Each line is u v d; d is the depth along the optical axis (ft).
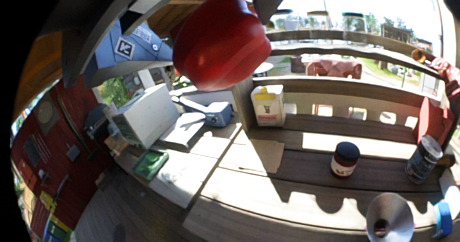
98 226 3.317
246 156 1.470
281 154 1.424
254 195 1.162
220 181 1.342
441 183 0.517
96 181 4.895
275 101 1.563
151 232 3.272
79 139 4.104
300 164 1.297
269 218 0.989
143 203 4.169
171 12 7.254
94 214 3.820
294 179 1.194
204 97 2.382
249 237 0.901
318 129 1.600
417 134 0.997
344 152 0.959
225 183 1.313
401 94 1.054
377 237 0.567
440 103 0.642
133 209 3.993
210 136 1.947
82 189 4.120
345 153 0.949
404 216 0.516
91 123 3.686
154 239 3.090
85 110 4.285
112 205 4.213
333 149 1.330
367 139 1.301
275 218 0.991
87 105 4.354
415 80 7.548
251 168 1.373
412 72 8.945
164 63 0.338
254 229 0.941
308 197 1.038
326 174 1.147
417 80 7.529
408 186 0.759
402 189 0.773
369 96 1.305
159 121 2.198
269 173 1.300
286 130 1.706
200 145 1.840
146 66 0.287
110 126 2.860
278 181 1.216
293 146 1.487
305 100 1.785
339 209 0.890
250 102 1.813
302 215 0.943
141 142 1.934
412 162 0.773
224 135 1.891
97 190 5.126
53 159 2.387
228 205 1.162
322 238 0.773
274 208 1.038
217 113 1.862
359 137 1.354
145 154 1.922
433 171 0.681
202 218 1.074
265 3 0.197
